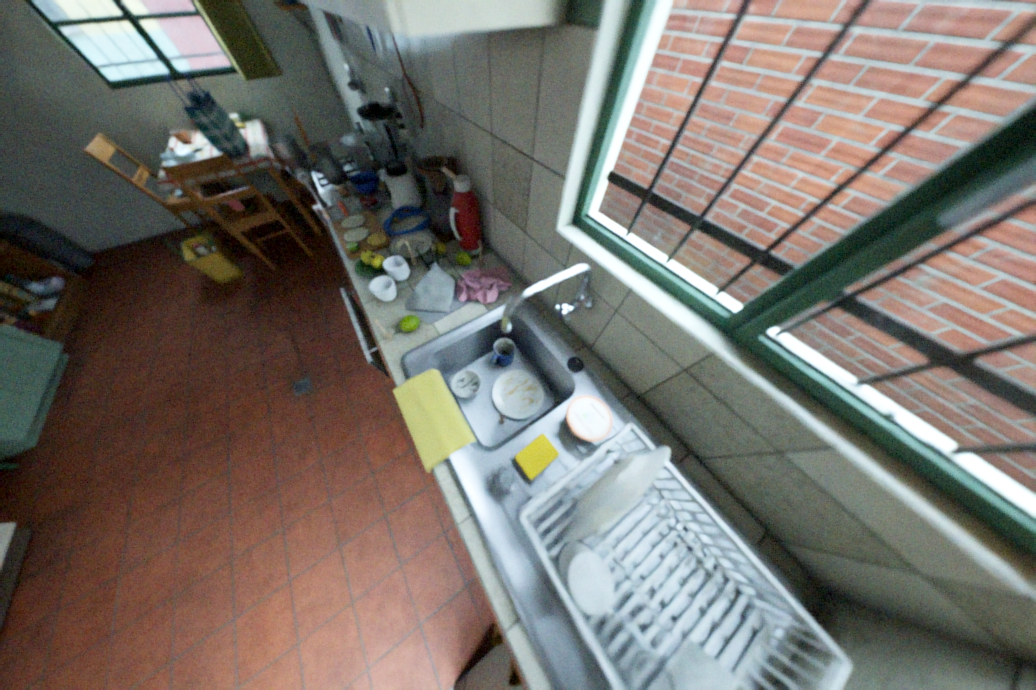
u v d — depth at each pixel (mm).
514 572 464
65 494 1277
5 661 957
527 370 876
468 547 489
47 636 997
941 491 304
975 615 292
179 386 1617
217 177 1820
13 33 1534
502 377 843
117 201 2252
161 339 1823
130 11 1699
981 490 266
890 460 324
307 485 1308
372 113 842
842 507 362
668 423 602
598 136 459
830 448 341
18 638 993
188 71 1992
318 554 1153
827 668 335
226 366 1701
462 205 803
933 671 309
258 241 2316
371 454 1394
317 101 2492
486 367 883
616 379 688
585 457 556
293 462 1369
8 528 1083
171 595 1072
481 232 1013
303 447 1413
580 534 341
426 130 988
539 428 611
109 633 1006
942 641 324
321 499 1274
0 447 1301
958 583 293
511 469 540
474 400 816
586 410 570
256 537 1186
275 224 2646
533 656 410
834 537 393
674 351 485
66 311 1901
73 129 1883
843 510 363
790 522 447
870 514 336
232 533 1194
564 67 397
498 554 473
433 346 742
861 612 399
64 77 1724
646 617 432
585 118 426
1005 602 266
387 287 866
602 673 397
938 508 295
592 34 342
